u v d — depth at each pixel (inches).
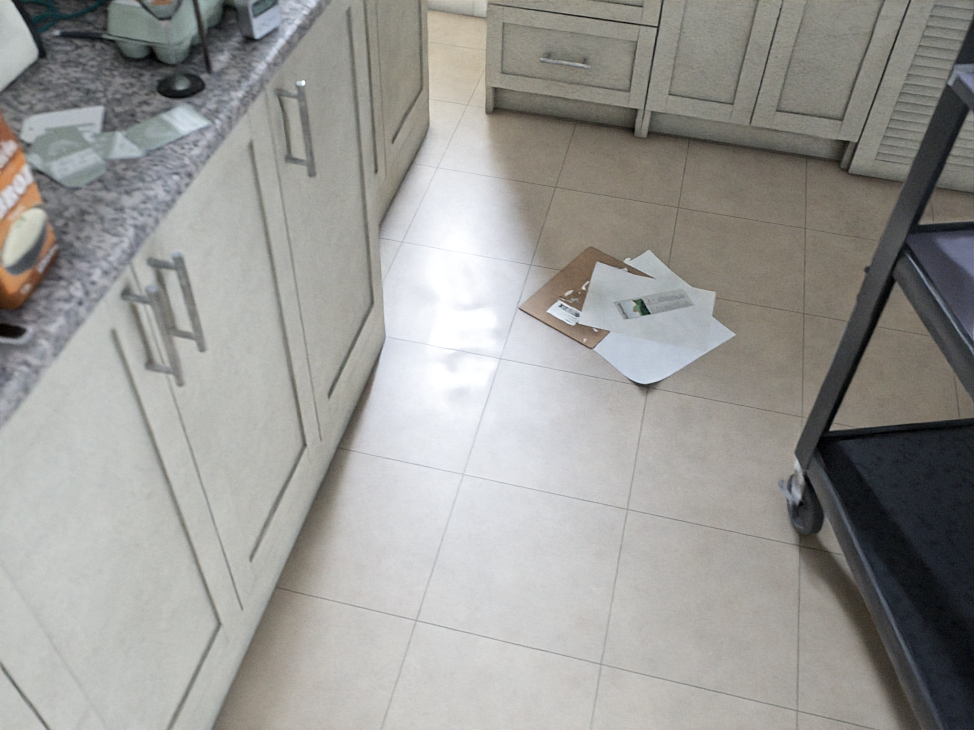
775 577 69.24
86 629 43.16
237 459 56.93
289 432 65.17
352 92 64.54
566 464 75.79
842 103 98.87
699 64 99.55
